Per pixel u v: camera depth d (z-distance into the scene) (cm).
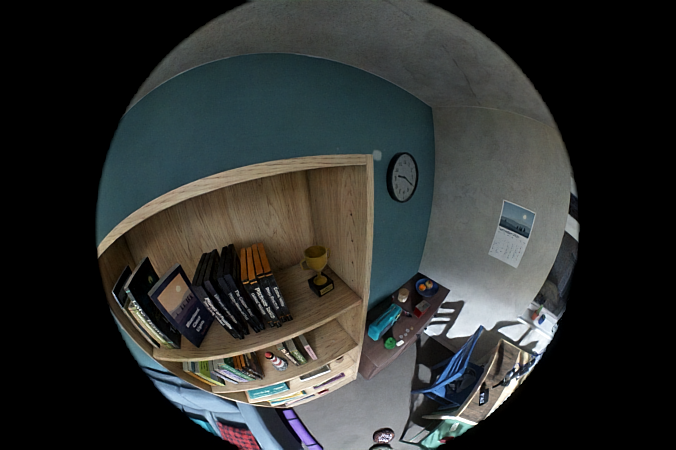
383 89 52.4
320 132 46.7
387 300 110.8
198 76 14.2
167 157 20.9
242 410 28.2
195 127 23.7
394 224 86.2
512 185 46.8
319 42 23.2
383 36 18.2
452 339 102.6
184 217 28.6
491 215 66.8
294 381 54.9
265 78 28.8
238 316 26.6
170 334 14.0
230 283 22.3
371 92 50.1
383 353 69.8
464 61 14.7
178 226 27.8
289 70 31.1
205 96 20.7
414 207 94.1
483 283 76.7
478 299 80.2
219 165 33.2
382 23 11.3
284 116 38.3
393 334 81.6
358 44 24.8
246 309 25.4
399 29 12.4
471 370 45.7
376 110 54.9
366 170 25.0
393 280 110.9
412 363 104.7
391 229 86.0
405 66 35.3
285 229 48.7
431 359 101.2
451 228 99.0
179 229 28.2
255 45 16.6
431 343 120.8
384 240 85.5
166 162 21.3
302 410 62.9
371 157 24.6
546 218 23.3
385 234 84.2
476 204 76.0
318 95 40.6
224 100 25.5
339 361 67.1
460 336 93.7
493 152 52.3
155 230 22.1
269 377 36.2
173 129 18.6
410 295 111.2
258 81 28.2
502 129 38.4
